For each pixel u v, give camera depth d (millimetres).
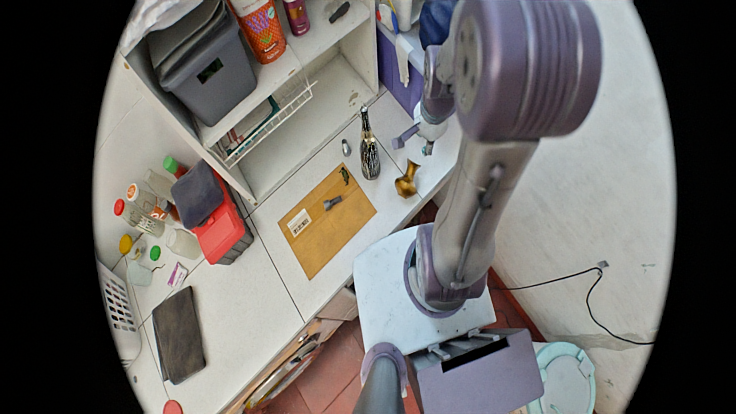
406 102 978
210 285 842
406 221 919
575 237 920
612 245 784
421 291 414
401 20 755
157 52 468
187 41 483
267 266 860
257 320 809
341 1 760
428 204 1909
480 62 158
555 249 1052
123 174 716
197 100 555
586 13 142
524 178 1008
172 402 716
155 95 465
